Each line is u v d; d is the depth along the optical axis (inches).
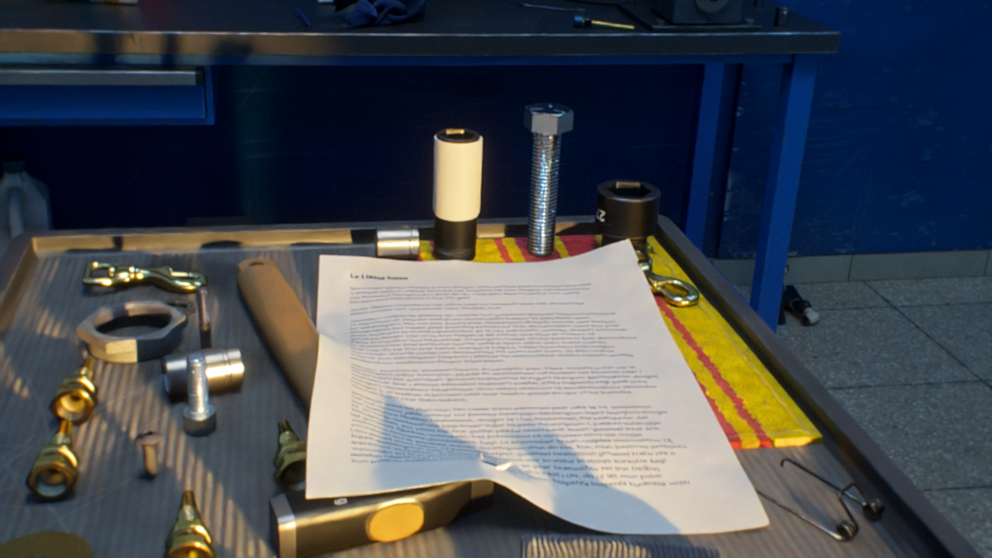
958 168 122.98
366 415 22.40
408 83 108.98
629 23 90.23
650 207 30.79
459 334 26.73
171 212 109.61
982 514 87.05
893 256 125.92
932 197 123.78
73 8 85.69
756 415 23.94
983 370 108.36
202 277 28.95
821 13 113.31
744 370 25.74
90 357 25.44
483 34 84.51
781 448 23.13
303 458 20.65
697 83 111.91
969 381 106.24
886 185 122.18
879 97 118.02
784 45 89.24
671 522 20.63
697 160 113.61
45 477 20.74
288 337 25.01
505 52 85.29
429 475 19.95
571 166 115.39
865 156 120.37
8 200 94.19
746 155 117.77
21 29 78.64
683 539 20.23
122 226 109.27
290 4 91.40
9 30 78.48
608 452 22.35
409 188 113.09
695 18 87.66
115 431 22.72
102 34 79.62
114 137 105.92
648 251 31.99
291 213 111.84
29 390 24.06
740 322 27.55
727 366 25.88
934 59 117.51
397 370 25.01
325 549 19.31
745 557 19.85
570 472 21.75
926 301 122.24
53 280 29.05
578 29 87.40
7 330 26.48
